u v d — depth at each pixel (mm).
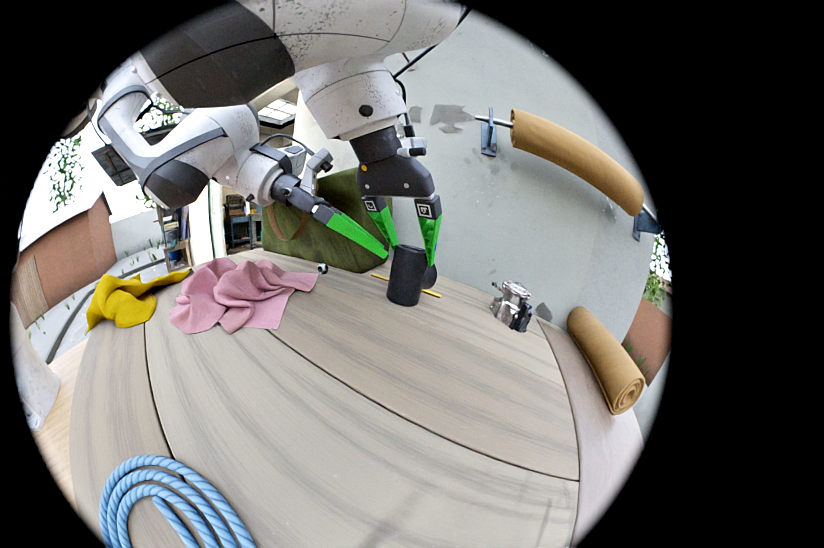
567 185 135
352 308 261
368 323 232
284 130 3691
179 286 293
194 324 182
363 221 338
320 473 85
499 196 283
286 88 1433
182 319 189
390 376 159
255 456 88
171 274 287
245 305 212
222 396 122
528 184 216
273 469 83
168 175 101
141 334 159
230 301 207
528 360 172
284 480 78
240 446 91
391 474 85
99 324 146
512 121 122
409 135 148
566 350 184
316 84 69
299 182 223
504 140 196
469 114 207
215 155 134
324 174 548
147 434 69
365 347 192
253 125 142
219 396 121
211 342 173
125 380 97
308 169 211
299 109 453
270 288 274
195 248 2165
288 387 141
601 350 98
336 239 411
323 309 253
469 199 337
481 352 190
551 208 199
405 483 78
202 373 136
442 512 56
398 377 158
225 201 4017
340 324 225
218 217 2021
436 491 70
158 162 84
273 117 3183
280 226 493
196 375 133
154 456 55
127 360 117
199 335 180
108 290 138
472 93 159
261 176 195
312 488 76
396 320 242
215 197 1913
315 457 94
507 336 223
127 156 57
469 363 174
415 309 274
